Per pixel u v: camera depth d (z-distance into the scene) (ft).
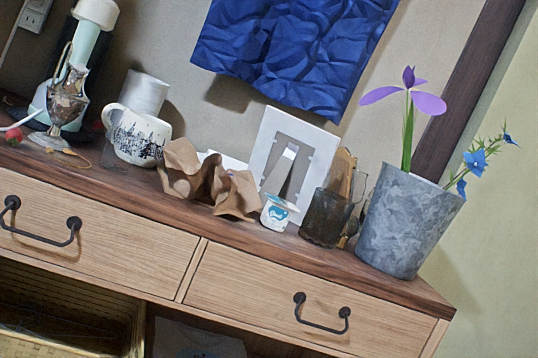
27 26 3.424
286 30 3.747
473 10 4.188
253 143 4.049
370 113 4.203
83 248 2.518
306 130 3.263
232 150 4.026
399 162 4.365
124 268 2.587
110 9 2.845
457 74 4.271
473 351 4.773
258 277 2.760
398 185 3.109
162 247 2.605
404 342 3.072
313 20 3.639
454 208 3.113
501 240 4.542
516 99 4.240
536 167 4.442
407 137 2.948
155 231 2.577
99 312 3.782
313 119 4.110
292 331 2.885
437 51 4.204
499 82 4.191
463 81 4.299
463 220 4.404
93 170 2.597
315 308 2.882
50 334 3.362
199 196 2.832
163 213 2.561
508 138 2.696
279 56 3.777
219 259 2.687
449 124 4.364
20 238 2.441
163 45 3.731
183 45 3.761
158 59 3.746
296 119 3.279
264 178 3.475
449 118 4.351
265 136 3.408
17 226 2.425
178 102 3.850
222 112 3.939
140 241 2.573
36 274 3.630
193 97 3.865
